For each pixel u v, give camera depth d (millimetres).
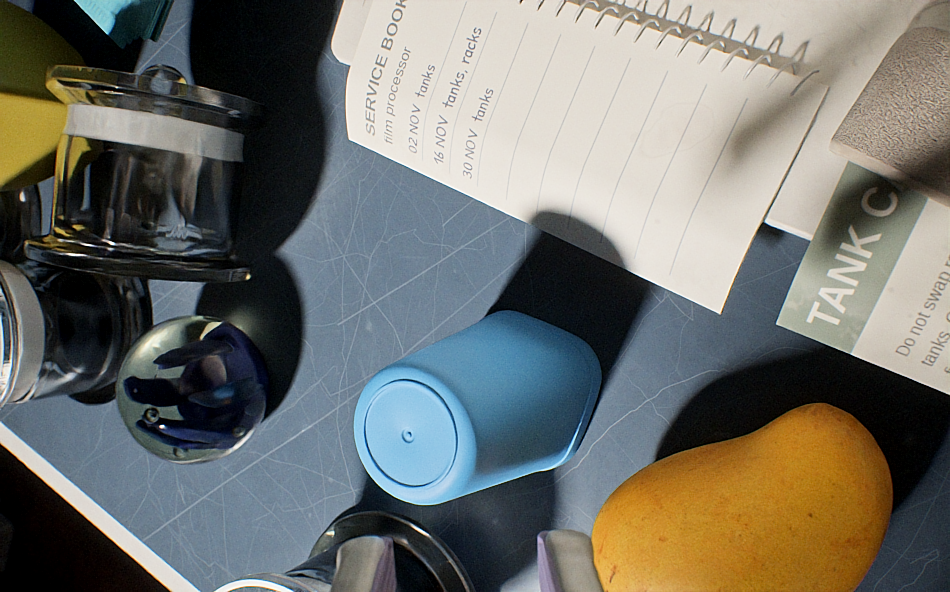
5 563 2032
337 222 390
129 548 480
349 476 395
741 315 299
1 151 416
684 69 260
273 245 411
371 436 265
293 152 401
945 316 229
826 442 247
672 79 262
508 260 346
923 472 273
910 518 276
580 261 329
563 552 183
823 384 287
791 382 292
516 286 344
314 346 401
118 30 381
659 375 316
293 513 415
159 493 464
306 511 410
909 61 219
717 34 258
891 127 222
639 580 262
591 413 329
